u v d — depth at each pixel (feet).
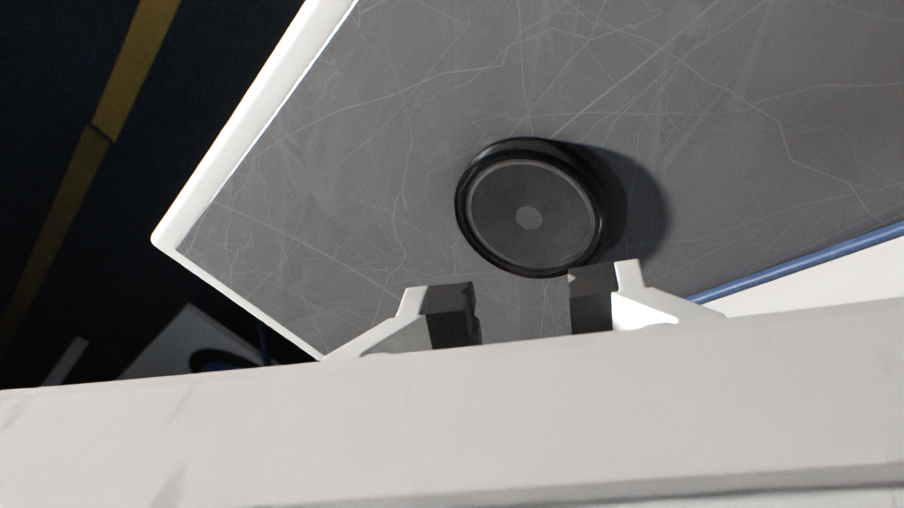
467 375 0.340
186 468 0.318
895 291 0.641
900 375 0.283
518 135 0.626
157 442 0.339
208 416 0.350
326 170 0.722
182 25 4.284
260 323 5.229
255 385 0.367
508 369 0.338
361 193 0.734
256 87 0.680
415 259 0.791
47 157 5.604
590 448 0.281
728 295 0.696
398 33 0.583
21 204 6.204
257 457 0.316
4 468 0.343
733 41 0.519
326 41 0.608
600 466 0.271
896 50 0.499
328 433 0.321
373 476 0.291
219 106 4.683
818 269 0.642
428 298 0.491
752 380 0.297
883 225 0.605
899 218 0.596
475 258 0.763
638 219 0.663
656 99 0.566
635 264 0.476
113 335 7.568
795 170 0.584
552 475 0.272
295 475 0.300
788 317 0.332
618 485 0.264
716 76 0.541
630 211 0.658
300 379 0.364
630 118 0.585
